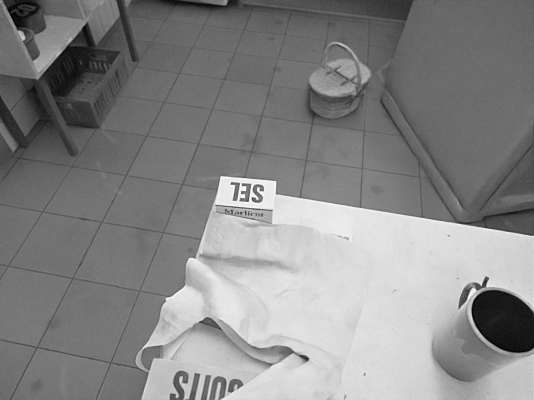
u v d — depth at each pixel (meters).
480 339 0.447
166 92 2.070
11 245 1.514
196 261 0.590
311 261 0.626
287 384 0.457
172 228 1.572
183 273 1.457
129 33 2.087
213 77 2.153
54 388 1.220
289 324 0.565
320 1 2.528
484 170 1.406
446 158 1.602
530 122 1.192
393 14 2.506
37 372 1.247
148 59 2.239
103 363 1.266
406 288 0.621
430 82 1.629
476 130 1.415
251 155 1.815
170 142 1.854
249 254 0.606
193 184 1.707
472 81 1.398
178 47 2.315
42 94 1.519
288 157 1.812
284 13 2.566
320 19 2.530
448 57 1.500
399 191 1.706
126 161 1.779
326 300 0.586
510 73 1.235
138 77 2.140
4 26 1.286
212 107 2.006
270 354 0.536
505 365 0.464
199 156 1.805
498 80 1.285
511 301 0.486
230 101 2.037
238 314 0.538
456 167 1.551
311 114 1.989
